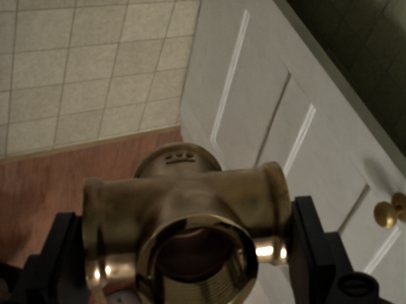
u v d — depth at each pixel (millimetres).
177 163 208
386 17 1634
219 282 184
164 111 2260
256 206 190
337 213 1517
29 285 155
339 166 1467
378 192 1336
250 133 1838
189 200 179
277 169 200
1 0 1573
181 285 185
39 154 2090
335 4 1795
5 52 1701
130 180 194
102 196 184
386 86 1668
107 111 2100
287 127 1617
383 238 1356
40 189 2238
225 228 169
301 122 1551
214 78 1950
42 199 2289
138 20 1859
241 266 174
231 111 1920
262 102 1732
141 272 166
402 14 1587
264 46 1657
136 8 1819
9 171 2079
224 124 1986
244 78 1797
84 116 2061
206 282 187
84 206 180
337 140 1432
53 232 178
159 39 1965
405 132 1633
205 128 2098
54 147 2102
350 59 1772
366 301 152
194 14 1960
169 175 199
